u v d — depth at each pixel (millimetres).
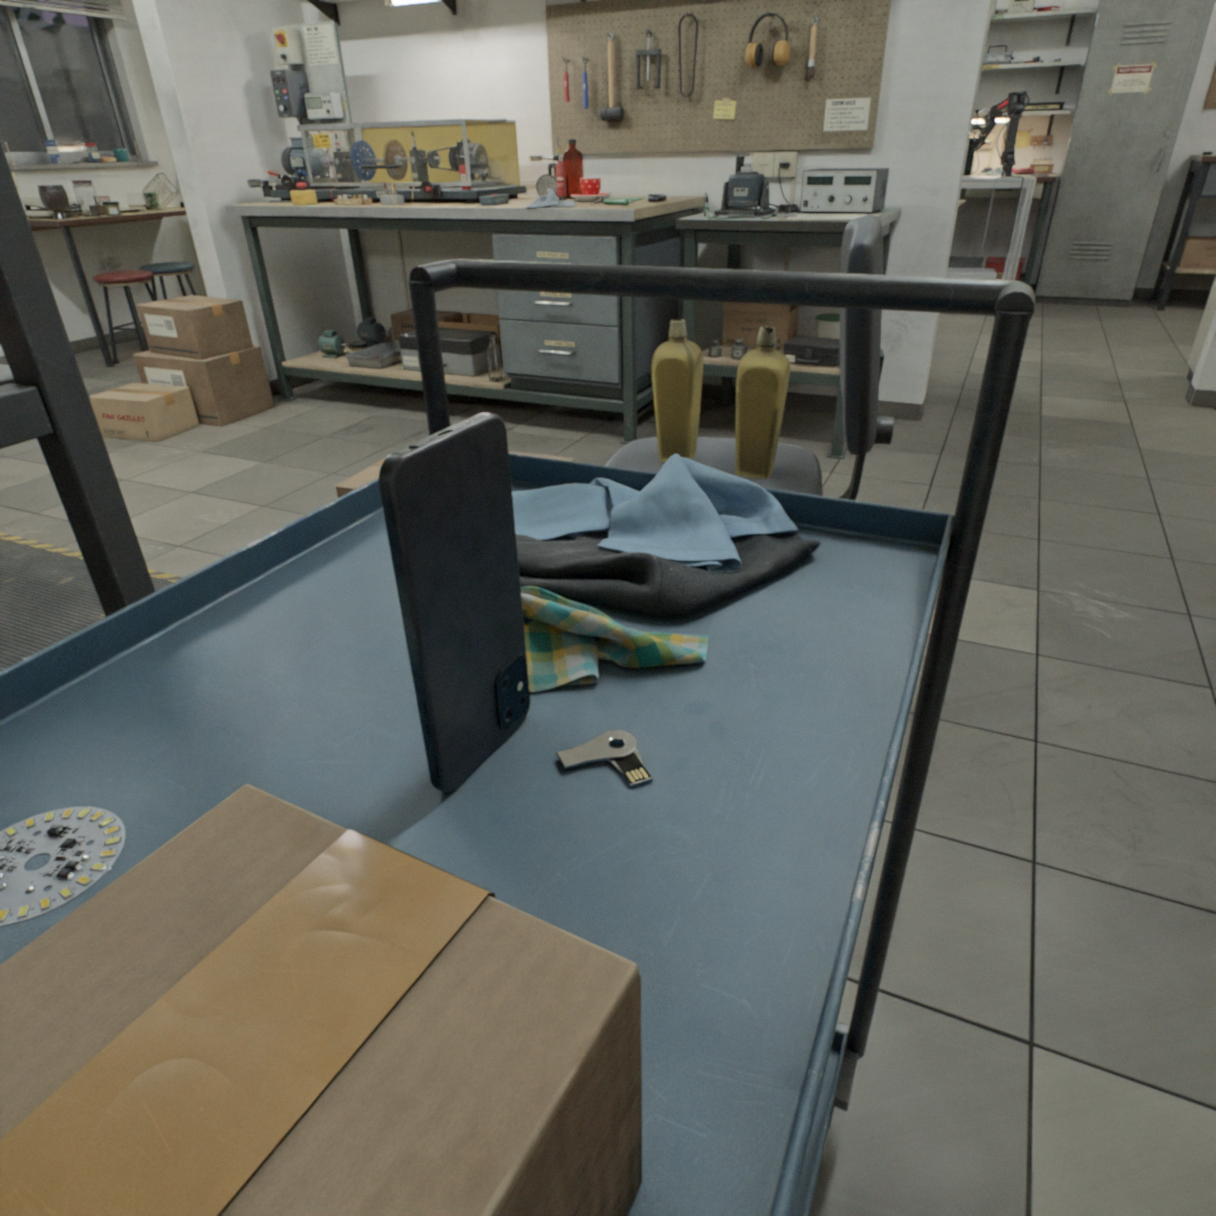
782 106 3069
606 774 393
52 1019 178
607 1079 185
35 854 355
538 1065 168
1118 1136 960
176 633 517
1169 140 5040
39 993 184
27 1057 171
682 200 3124
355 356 3651
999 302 528
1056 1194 908
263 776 397
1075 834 1375
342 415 3648
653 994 291
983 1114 985
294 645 502
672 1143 247
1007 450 3064
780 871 339
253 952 192
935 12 2775
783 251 3328
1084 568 2218
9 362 538
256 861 217
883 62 2879
